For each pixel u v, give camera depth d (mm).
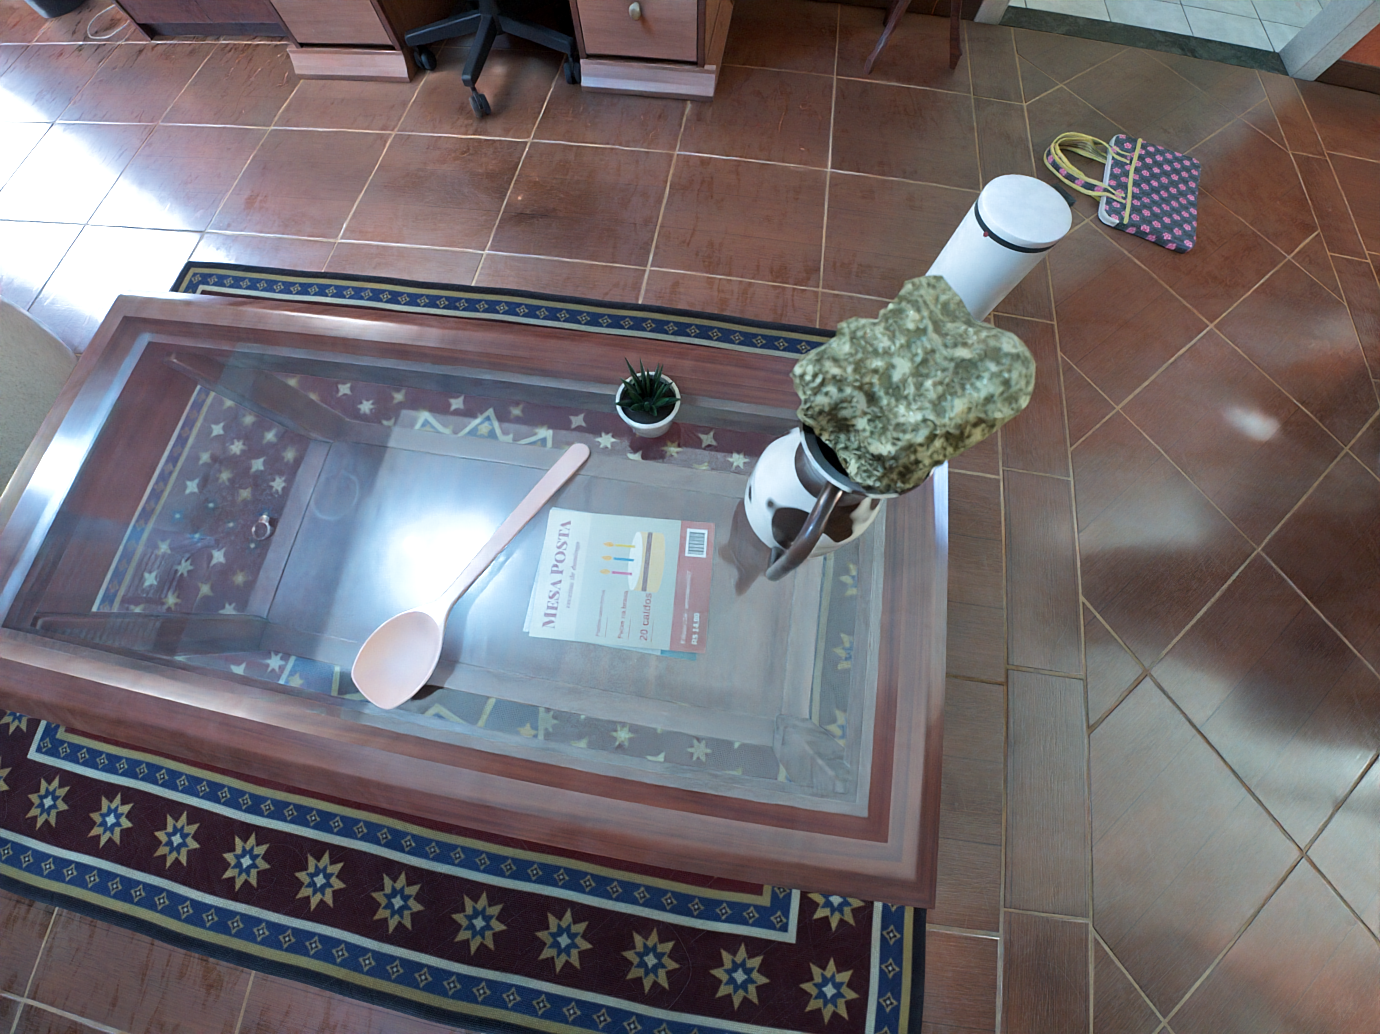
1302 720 731
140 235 1062
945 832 698
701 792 337
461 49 1236
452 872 684
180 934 654
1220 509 839
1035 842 691
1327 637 769
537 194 1067
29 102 1231
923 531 376
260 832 699
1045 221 684
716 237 1023
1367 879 662
